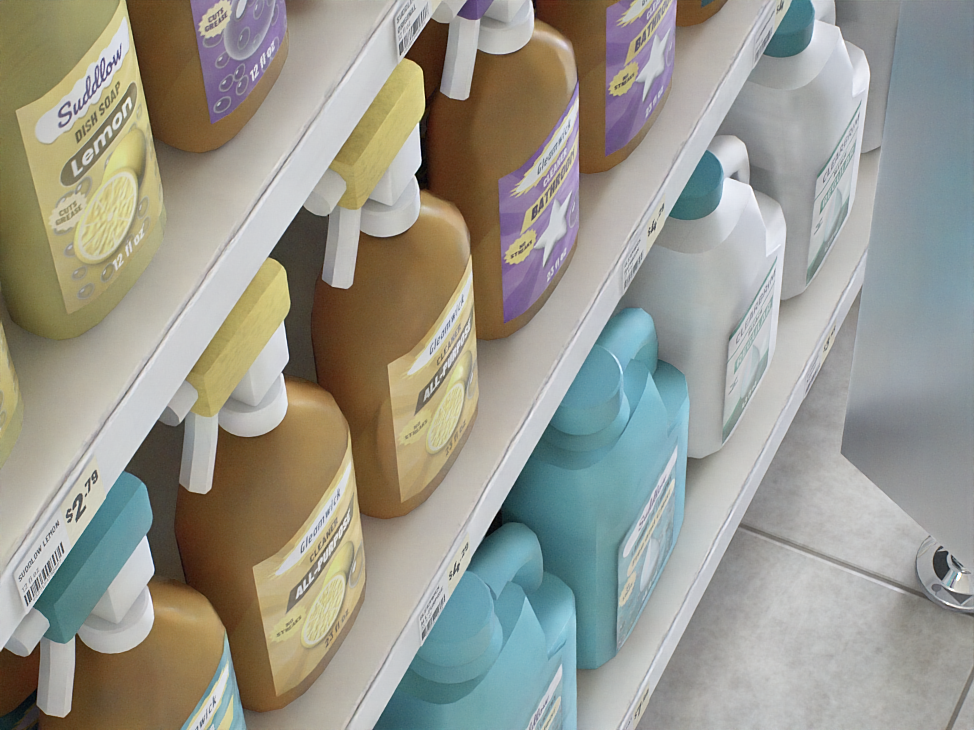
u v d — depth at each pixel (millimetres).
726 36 1555
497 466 1388
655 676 1742
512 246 1369
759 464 1818
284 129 1072
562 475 1562
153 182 1007
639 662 1728
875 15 1847
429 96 1354
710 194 1639
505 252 1369
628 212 1481
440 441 1345
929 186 1572
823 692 1871
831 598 1915
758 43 1571
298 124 1073
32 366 1007
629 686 1718
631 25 1412
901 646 1890
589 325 1447
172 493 1381
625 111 1462
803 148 1759
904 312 1673
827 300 1894
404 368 1268
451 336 1301
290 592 1231
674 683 1878
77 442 986
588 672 1725
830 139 1778
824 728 1854
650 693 1746
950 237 1583
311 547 1227
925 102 1527
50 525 972
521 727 1544
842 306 1899
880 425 1778
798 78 1733
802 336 1876
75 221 963
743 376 1781
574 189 1413
